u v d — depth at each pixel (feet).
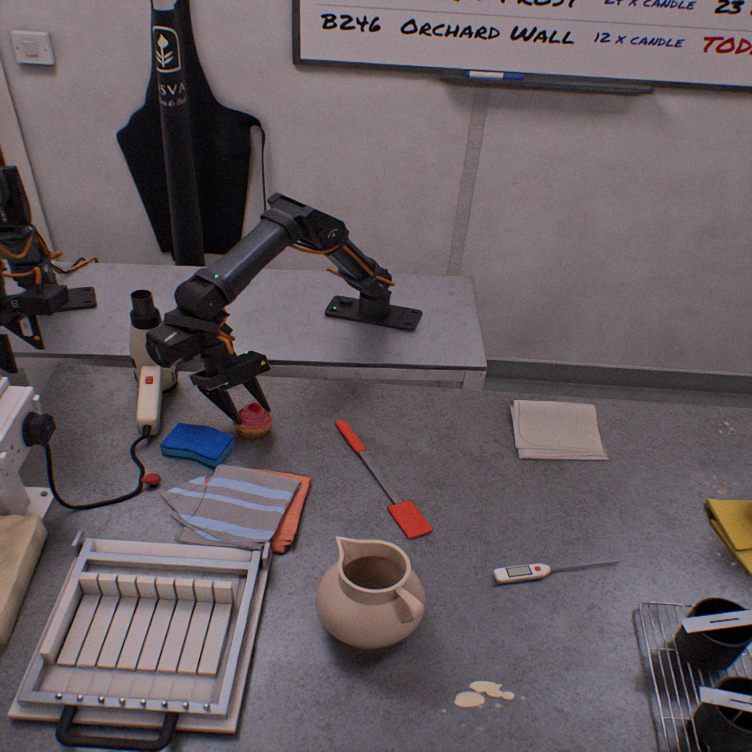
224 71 7.224
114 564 4.086
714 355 9.339
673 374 9.574
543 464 4.874
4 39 7.119
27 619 3.932
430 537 4.420
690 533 4.526
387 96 7.313
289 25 6.909
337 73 7.185
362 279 5.469
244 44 7.044
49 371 9.495
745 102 7.193
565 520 4.554
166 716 3.480
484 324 9.176
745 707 3.422
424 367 5.601
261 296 6.100
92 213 8.371
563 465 4.876
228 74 7.242
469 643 3.944
